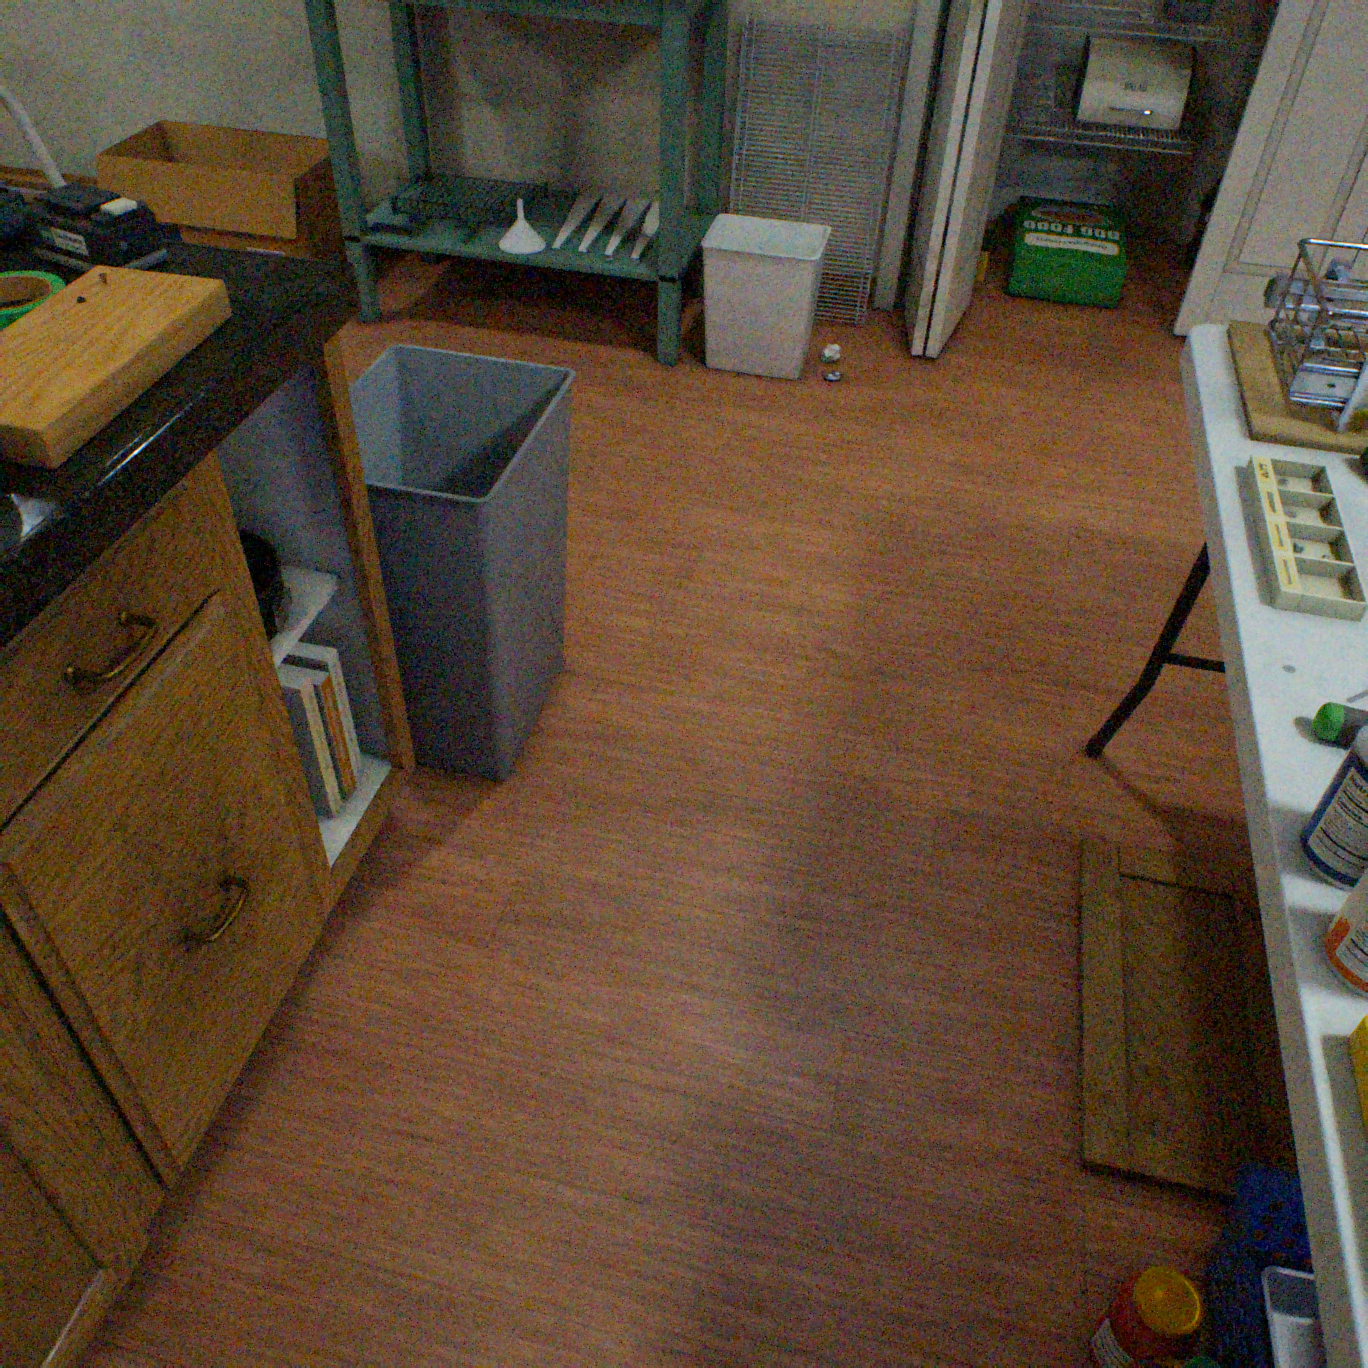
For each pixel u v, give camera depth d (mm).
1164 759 2041
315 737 1598
